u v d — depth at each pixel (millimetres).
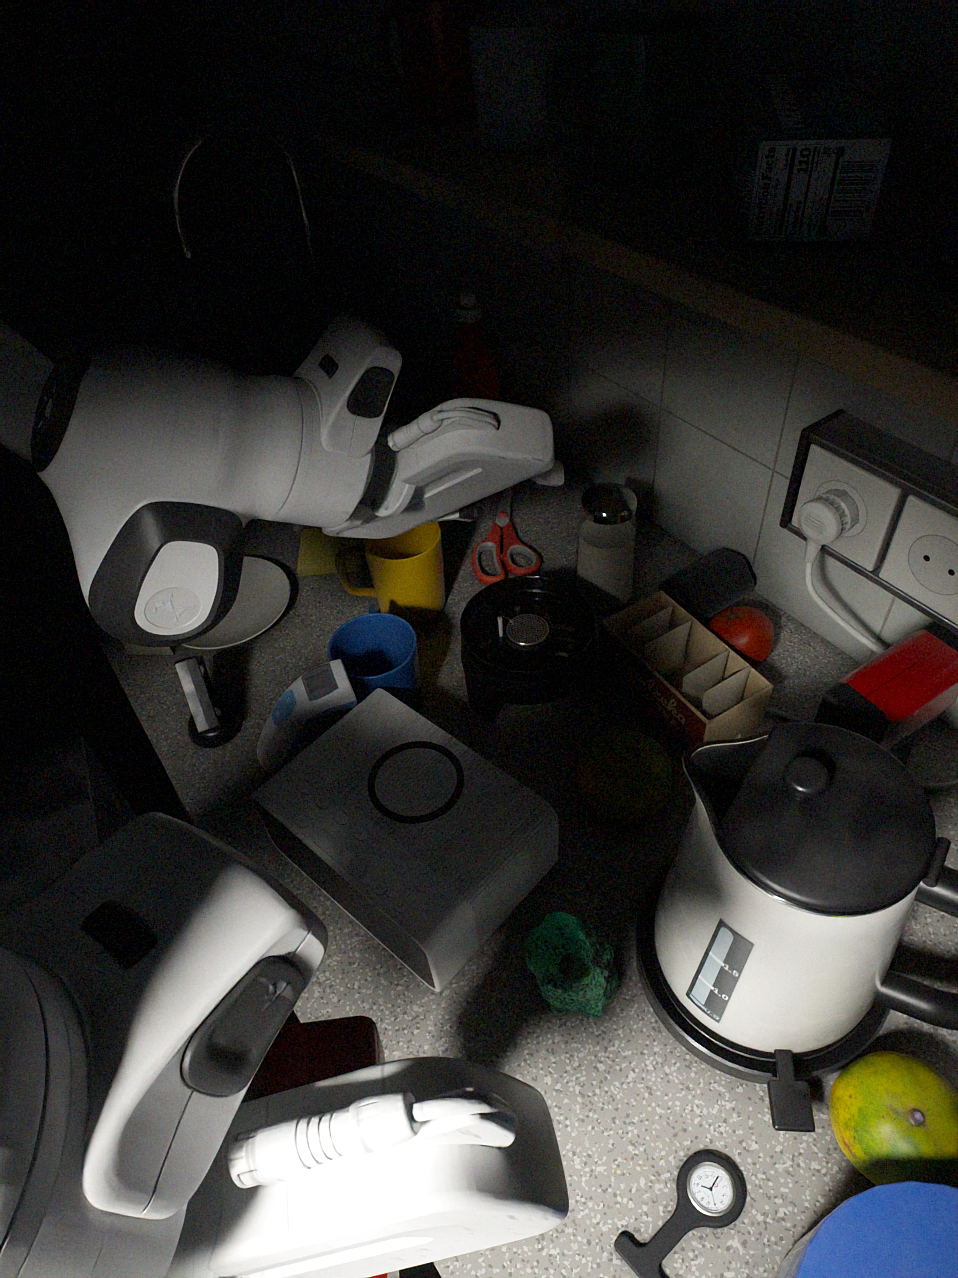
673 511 928
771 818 440
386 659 813
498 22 646
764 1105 539
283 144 1135
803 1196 501
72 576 1004
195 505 458
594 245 528
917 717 569
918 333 400
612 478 996
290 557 987
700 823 477
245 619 912
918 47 506
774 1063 541
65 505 446
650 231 517
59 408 411
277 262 1577
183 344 1462
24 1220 131
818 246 476
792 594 828
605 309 864
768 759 468
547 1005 585
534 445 494
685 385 818
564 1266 489
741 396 763
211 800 755
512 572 922
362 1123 173
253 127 1100
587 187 584
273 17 1164
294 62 1161
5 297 2737
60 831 767
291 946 180
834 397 677
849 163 440
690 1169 512
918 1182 429
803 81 502
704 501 876
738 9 592
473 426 472
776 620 842
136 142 2186
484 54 610
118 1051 158
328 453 479
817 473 667
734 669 747
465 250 1028
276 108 1276
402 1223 177
